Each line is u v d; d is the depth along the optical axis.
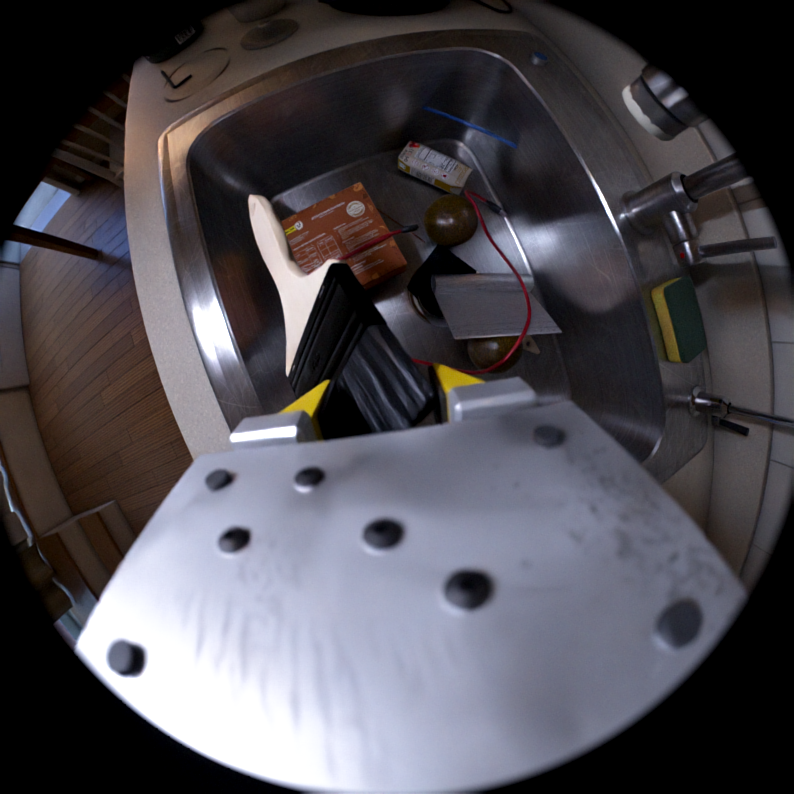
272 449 0.067
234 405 0.245
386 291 0.425
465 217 0.338
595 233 0.264
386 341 0.099
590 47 0.157
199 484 0.057
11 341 0.945
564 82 0.207
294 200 0.404
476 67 0.233
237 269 0.286
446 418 0.095
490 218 0.414
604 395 0.364
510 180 0.356
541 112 0.226
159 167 0.212
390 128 0.340
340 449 0.064
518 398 0.073
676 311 0.215
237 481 0.057
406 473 0.053
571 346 0.405
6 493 0.785
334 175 0.401
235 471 0.060
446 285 0.390
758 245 0.101
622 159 0.221
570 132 0.218
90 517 1.018
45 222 0.969
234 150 0.268
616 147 0.219
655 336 0.246
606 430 0.351
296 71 0.204
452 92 0.285
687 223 0.168
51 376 1.114
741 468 0.213
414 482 0.051
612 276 0.270
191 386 0.245
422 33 0.196
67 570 0.840
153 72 0.186
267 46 0.196
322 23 0.192
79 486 1.201
